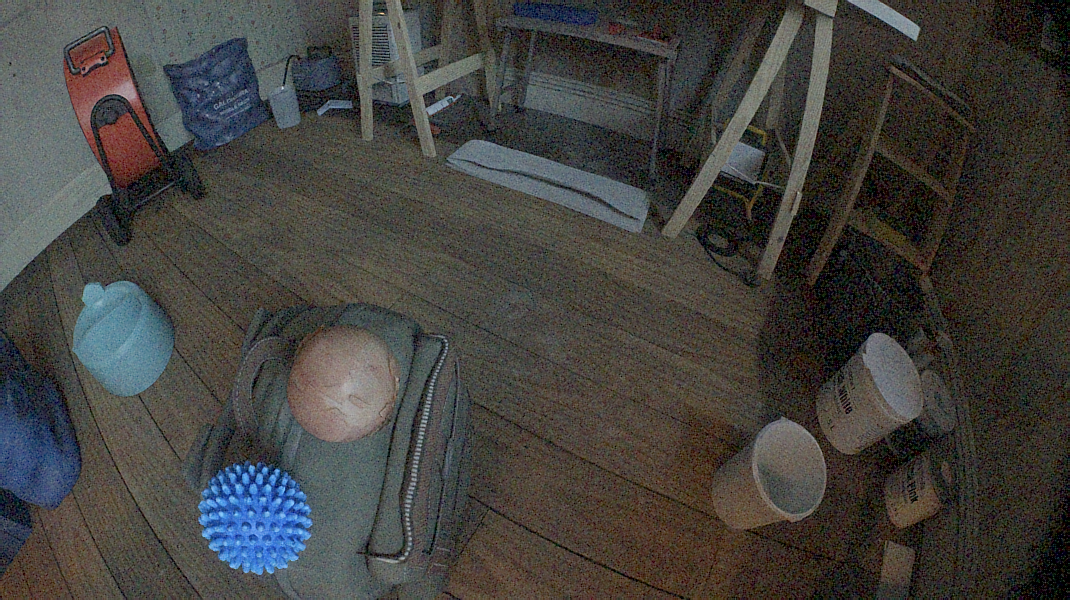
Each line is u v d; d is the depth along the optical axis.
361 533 0.221
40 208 1.078
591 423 0.648
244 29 1.682
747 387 0.661
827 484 0.476
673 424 0.629
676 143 1.347
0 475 0.316
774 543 0.432
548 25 1.025
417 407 0.296
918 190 0.695
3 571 0.272
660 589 0.437
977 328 0.339
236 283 0.926
